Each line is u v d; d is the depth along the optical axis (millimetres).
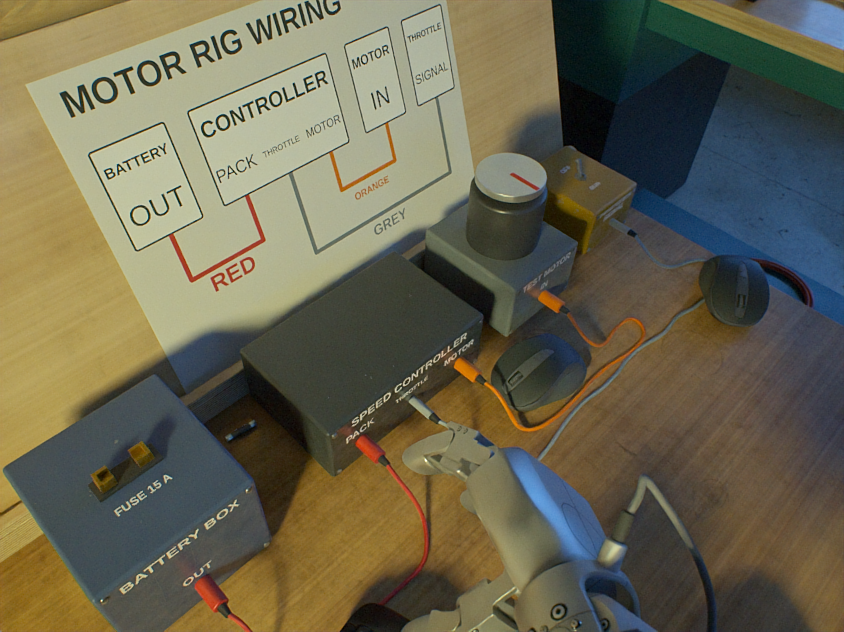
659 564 605
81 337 584
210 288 652
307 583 584
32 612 561
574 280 833
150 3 540
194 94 585
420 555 603
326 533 613
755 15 1320
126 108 551
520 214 691
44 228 538
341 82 680
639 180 2098
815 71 1344
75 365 588
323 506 630
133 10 533
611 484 654
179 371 657
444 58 761
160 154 581
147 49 548
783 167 2531
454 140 811
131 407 559
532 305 764
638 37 1558
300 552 601
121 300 598
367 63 694
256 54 611
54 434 594
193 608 568
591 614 297
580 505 391
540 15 845
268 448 668
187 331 650
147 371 635
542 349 707
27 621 557
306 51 644
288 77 639
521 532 346
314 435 614
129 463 521
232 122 616
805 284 1849
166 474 521
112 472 516
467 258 739
